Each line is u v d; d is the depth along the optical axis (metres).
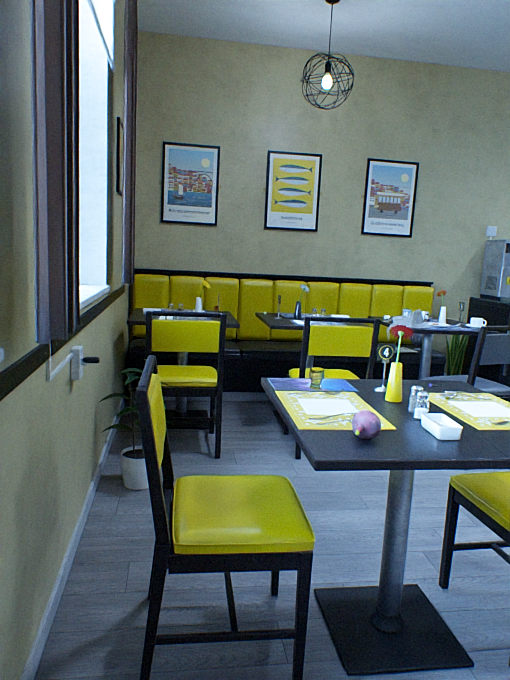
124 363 4.249
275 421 3.924
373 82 4.518
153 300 4.405
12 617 1.338
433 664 1.618
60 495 1.888
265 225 4.568
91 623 1.743
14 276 1.280
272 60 4.371
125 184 2.964
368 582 2.039
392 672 1.593
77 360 2.007
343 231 4.695
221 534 1.447
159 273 4.467
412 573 2.113
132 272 3.158
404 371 4.510
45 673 1.532
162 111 4.314
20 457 1.372
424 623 1.798
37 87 1.095
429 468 1.269
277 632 1.497
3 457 1.232
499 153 4.782
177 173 4.400
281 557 1.456
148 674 1.456
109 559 2.101
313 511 2.580
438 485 2.954
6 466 1.257
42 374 1.581
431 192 4.751
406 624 1.789
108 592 1.902
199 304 3.709
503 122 4.740
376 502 2.710
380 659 1.627
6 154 1.197
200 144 4.399
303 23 3.909
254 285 4.493
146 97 4.279
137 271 4.438
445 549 1.998
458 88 4.631
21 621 1.422
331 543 2.302
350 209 4.671
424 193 4.744
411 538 2.378
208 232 4.528
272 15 3.804
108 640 1.672
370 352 3.177
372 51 4.372
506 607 1.933
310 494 2.761
